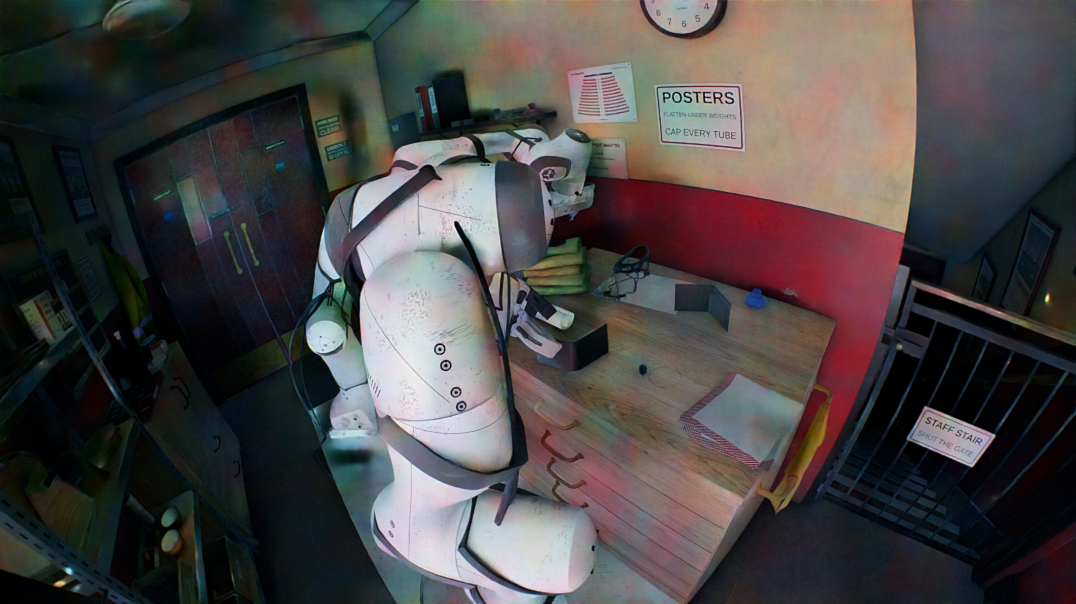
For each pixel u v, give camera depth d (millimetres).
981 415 1090
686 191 1175
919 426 744
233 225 2191
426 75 2040
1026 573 365
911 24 419
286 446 1943
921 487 1364
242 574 1024
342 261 297
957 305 2071
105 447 620
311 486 1672
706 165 1077
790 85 758
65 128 864
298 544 1341
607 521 1026
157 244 1771
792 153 846
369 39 2369
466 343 264
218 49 1376
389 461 881
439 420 260
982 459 911
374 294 250
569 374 934
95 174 1249
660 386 844
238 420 2170
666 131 1126
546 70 1376
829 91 682
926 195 1637
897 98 543
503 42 1467
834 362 962
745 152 957
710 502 638
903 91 521
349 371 898
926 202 1706
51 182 777
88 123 1060
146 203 1634
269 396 2406
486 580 307
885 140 618
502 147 965
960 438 616
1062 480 369
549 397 957
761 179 955
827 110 711
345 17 1837
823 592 848
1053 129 509
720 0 740
